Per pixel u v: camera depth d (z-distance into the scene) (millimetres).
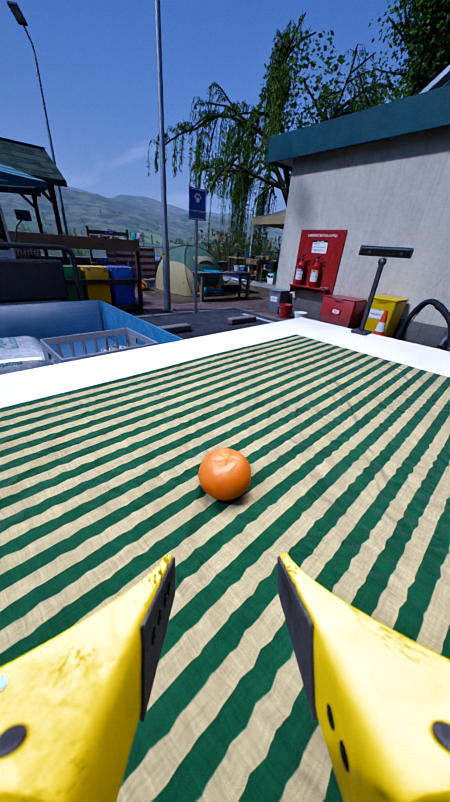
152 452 404
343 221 4564
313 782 160
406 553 289
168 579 105
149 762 163
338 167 4408
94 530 290
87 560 262
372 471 397
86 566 258
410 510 338
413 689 52
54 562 259
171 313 5129
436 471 405
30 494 326
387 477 388
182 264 6825
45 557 263
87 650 64
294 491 355
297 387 631
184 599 239
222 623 225
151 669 80
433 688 52
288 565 108
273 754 168
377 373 740
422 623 233
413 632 227
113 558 265
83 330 1945
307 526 310
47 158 6716
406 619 235
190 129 9041
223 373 676
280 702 187
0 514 300
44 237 3664
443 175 3529
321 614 76
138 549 275
